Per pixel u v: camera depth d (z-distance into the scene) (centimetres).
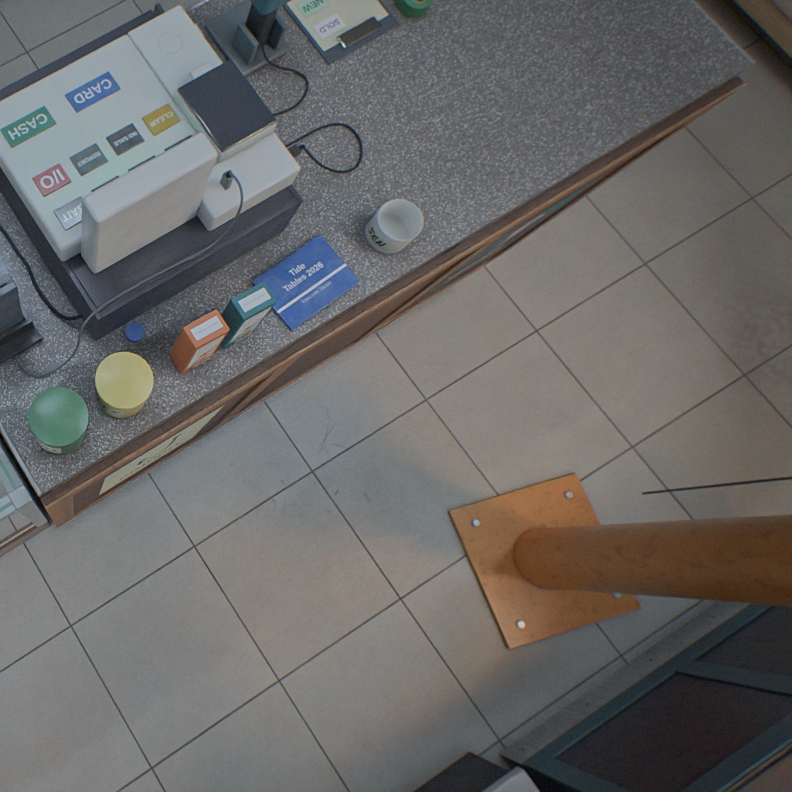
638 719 164.6
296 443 199.0
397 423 200.5
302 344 112.9
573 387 203.2
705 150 220.6
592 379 203.8
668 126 122.1
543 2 123.9
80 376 108.2
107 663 185.3
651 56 121.4
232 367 108.6
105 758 180.1
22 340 108.2
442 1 123.9
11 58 227.6
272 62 121.1
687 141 221.3
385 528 193.7
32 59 227.7
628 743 159.1
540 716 183.2
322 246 112.7
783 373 204.4
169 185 86.9
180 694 183.7
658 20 123.0
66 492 107.3
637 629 188.2
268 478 196.7
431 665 185.7
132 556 191.6
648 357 205.3
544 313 208.3
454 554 192.2
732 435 200.2
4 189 110.5
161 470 197.1
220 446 198.7
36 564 191.1
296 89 119.9
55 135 100.9
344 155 117.1
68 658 185.5
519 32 122.5
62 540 192.5
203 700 183.4
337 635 187.2
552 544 176.9
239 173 99.6
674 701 163.6
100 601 188.9
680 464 198.3
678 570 141.1
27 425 106.3
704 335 206.9
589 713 175.8
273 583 190.2
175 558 191.7
